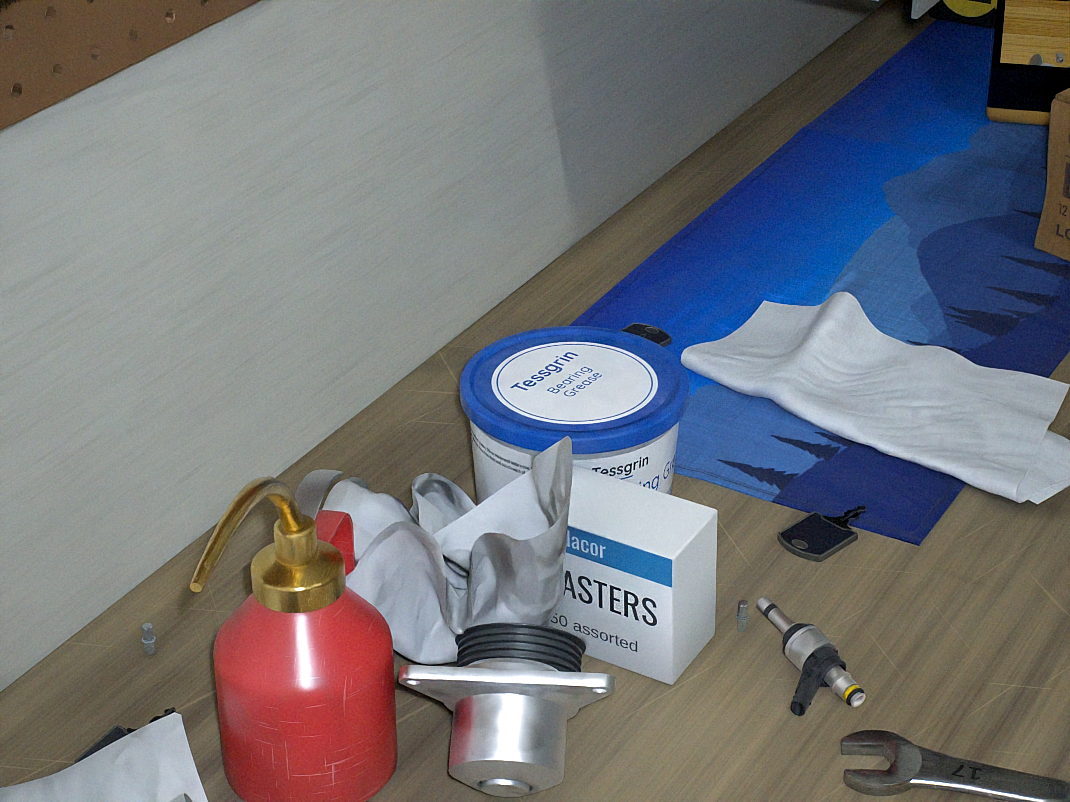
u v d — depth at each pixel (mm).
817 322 1297
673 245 1441
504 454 1078
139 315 1060
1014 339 1329
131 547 1103
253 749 940
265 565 926
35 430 1013
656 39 1486
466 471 1202
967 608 1090
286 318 1174
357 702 932
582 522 1021
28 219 972
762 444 1222
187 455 1126
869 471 1199
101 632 1074
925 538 1144
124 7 955
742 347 1310
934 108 1642
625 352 1130
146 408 1084
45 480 1029
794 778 978
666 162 1551
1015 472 1187
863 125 1614
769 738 1002
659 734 1005
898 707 1022
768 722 1012
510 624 975
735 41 1603
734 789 971
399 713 1018
